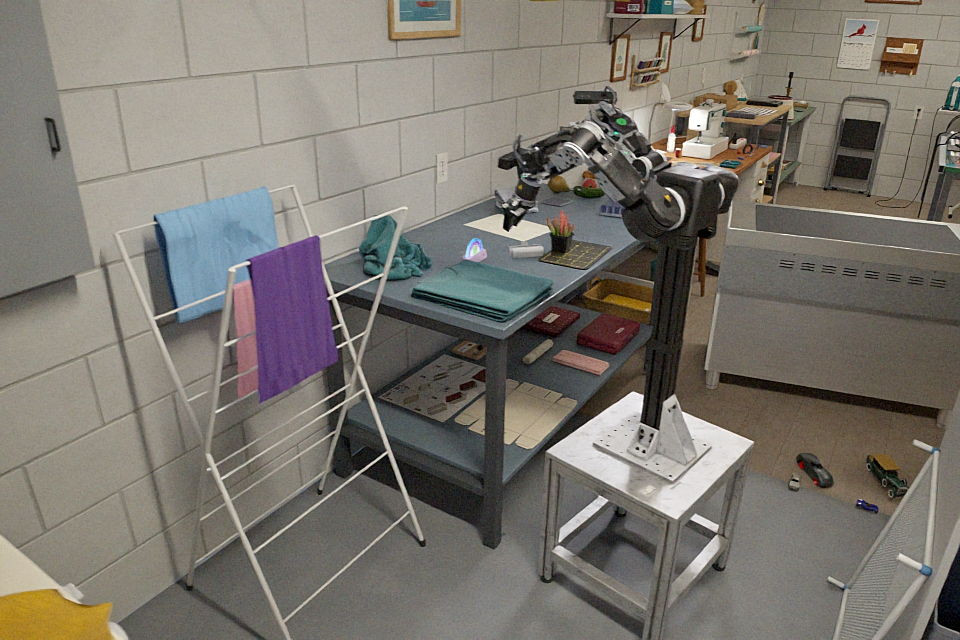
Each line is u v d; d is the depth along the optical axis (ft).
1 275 4.429
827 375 9.572
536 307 6.490
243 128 6.177
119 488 5.952
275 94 6.384
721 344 9.920
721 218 15.058
